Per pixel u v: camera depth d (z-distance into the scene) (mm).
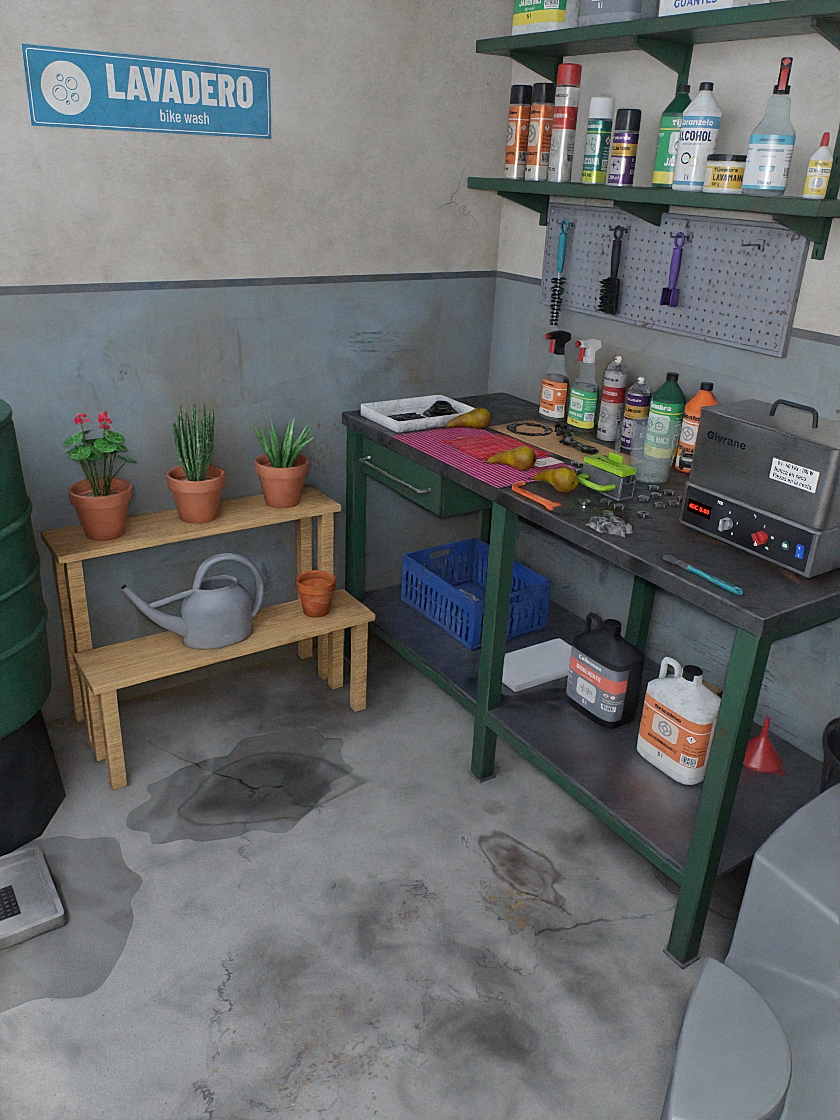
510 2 2661
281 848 2239
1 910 2009
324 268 2645
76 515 2505
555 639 2750
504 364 3054
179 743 2617
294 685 2929
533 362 2927
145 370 2462
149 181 2289
